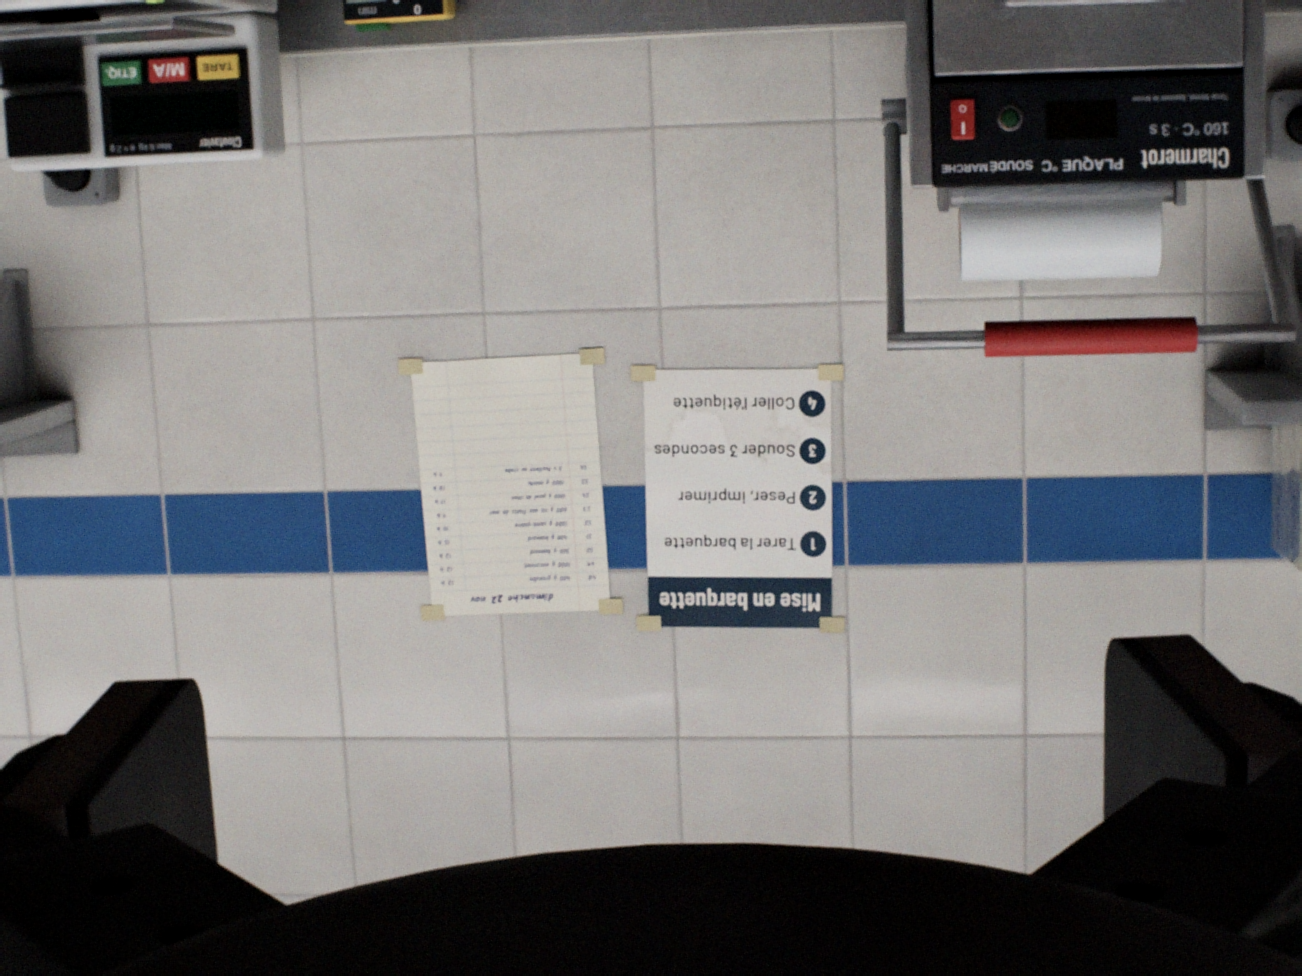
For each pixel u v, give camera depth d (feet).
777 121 7.077
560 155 7.189
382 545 7.531
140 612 7.697
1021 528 7.235
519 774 7.631
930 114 5.477
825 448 7.262
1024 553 7.250
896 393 7.201
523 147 7.200
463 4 7.083
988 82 5.441
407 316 7.362
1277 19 6.810
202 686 7.721
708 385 7.271
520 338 7.327
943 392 7.181
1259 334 5.450
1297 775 0.427
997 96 5.443
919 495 7.258
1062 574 7.248
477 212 7.262
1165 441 7.118
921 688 7.386
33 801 0.454
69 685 7.789
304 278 7.382
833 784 7.492
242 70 6.642
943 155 5.489
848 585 7.348
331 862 7.790
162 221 7.407
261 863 7.827
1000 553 7.261
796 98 7.055
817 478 7.285
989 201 6.414
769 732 7.485
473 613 7.532
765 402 7.258
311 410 7.470
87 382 7.555
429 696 7.618
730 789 7.543
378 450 7.467
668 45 7.074
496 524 7.459
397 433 7.446
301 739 7.712
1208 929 0.169
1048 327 5.504
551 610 7.493
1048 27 5.325
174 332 7.478
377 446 7.464
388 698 7.639
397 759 7.679
